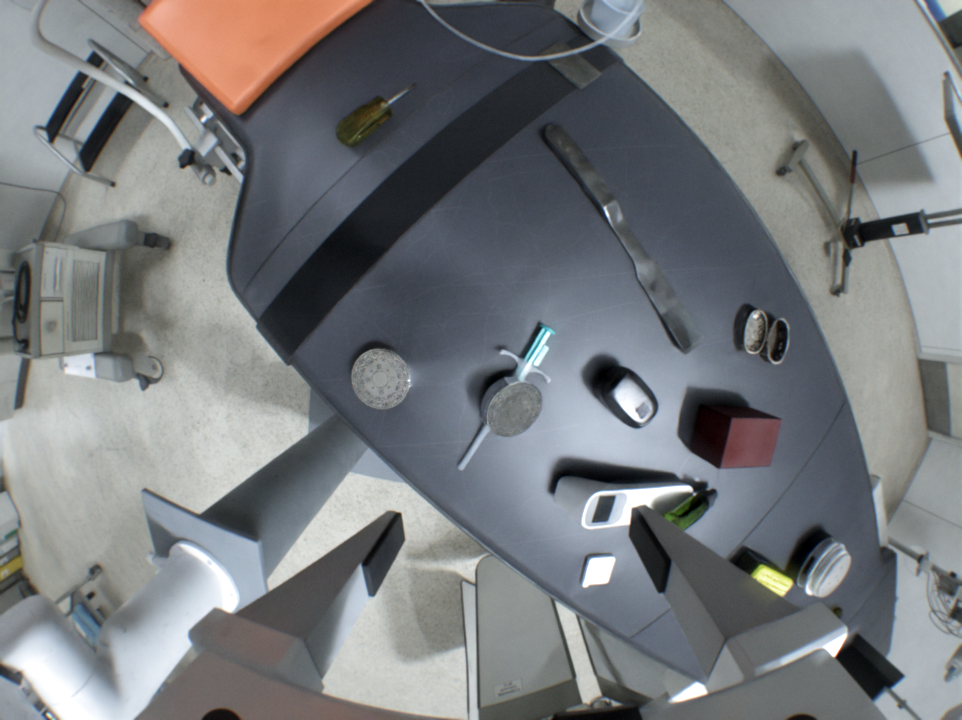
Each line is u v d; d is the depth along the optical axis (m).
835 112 0.994
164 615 0.217
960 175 0.473
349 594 0.071
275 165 0.280
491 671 0.694
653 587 0.329
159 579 0.255
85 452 1.168
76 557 1.228
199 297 1.137
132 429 1.168
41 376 1.117
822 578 0.275
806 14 0.709
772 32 0.954
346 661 1.296
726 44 1.098
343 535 1.230
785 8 0.776
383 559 0.090
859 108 0.841
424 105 0.281
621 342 0.304
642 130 0.288
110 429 1.164
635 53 1.104
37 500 1.182
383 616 1.269
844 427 0.325
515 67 0.280
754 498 0.324
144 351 1.143
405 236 0.292
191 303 1.137
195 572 0.300
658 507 0.290
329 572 0.074
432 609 1.270
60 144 0.806
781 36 0.930
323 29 0.254
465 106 0.283
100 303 0.852
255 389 1.173
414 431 0.305
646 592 0.329
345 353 0.298
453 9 0.274
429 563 1.248
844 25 0.582
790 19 0.805
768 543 0.333
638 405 0.278
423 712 1.347
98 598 1.262
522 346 0.302
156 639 0.185
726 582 0.057
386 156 0.285
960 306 0.777
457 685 1.324
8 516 1.034
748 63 1.108
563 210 0.294
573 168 0.281
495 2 0.276
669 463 0.316
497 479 0.310
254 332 1.157
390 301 0.296
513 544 0.318
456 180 0.287
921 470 1.277
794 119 1.137
